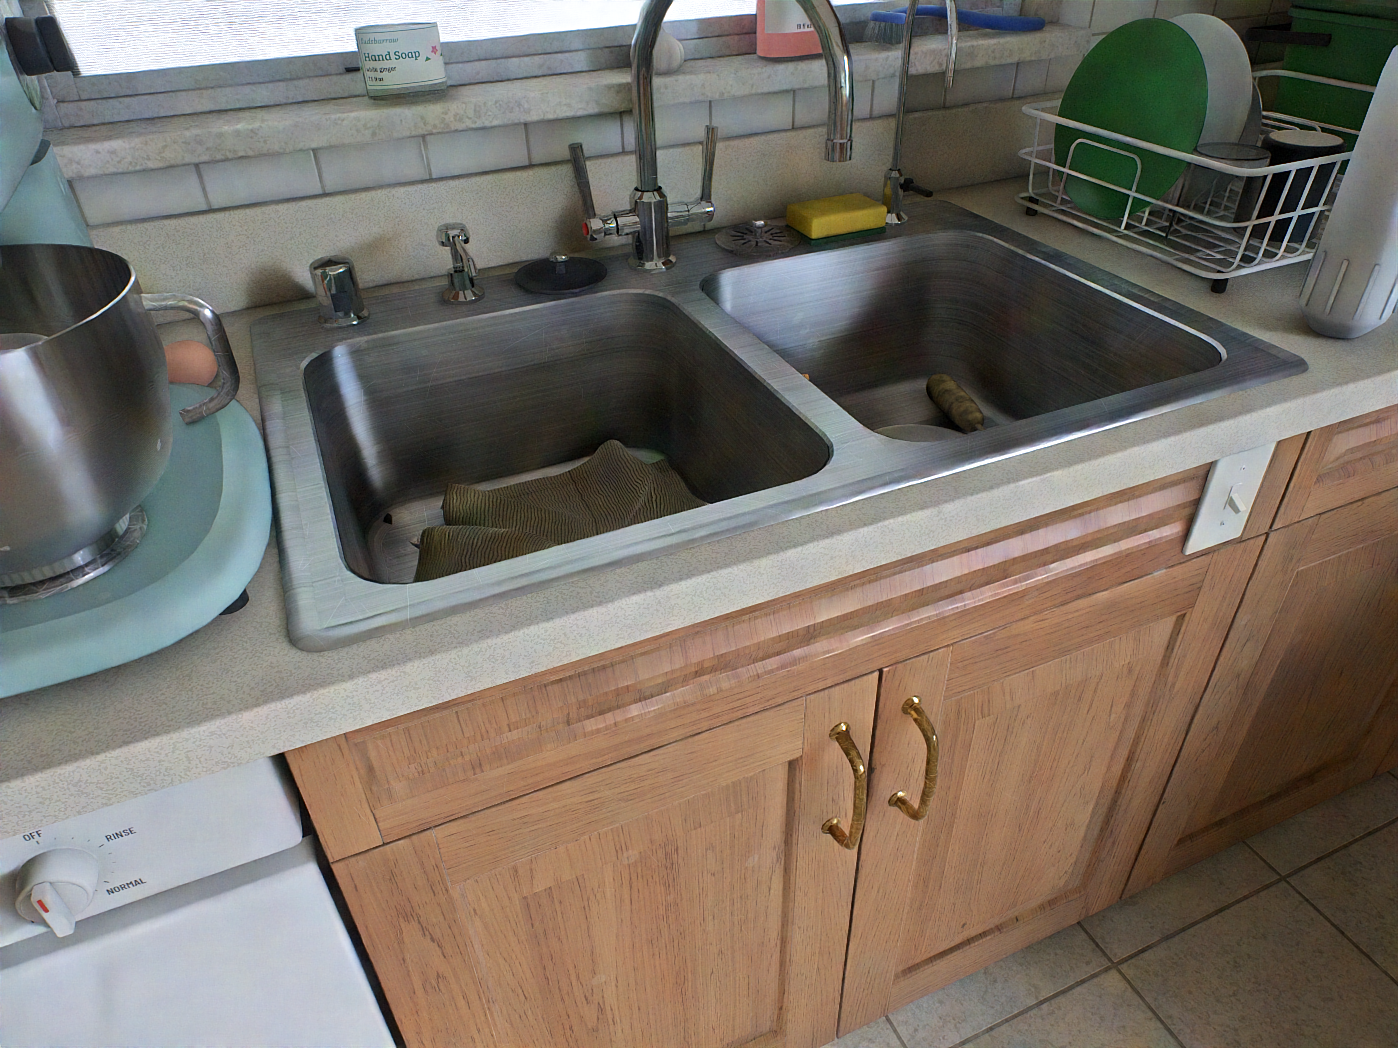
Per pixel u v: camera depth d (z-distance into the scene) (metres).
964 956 1.171
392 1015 0.838
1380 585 1.093
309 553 0.623
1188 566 0.895
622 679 0.669
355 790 0.619
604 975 0.861
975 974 1.319
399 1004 0.759
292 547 0.626
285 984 0.700
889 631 0.762
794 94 1.105
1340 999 1.277
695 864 0.826
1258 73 1.202
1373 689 1.255
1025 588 0.806
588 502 1.002
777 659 0.732
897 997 1.154
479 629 0.561
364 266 0.999
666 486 0.945
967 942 1.164
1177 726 1.070
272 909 0.654
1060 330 1.016
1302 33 1.203
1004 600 0.803
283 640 0.558
